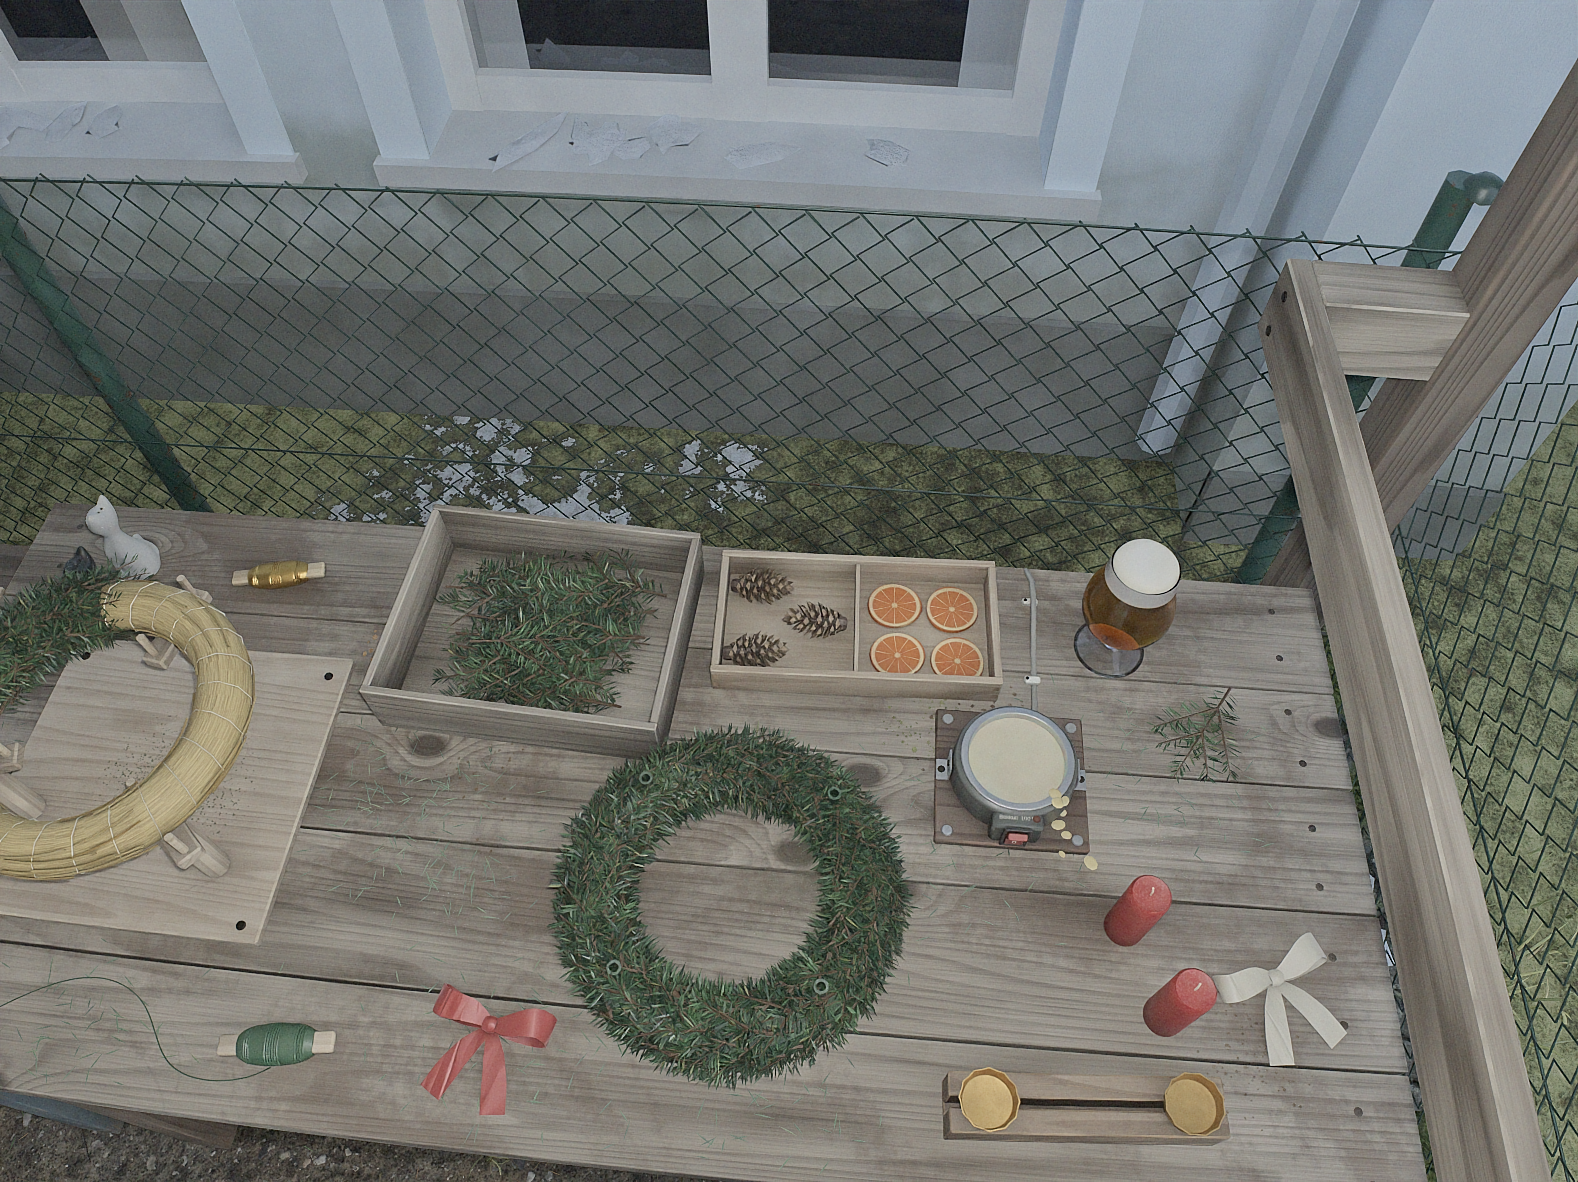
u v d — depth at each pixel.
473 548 1.251
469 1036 0.952
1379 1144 0.904
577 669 1.140
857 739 1.122
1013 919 1.017
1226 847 1.055
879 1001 0.976
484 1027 0.949
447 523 1.217
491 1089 0.931
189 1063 0.945
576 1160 0.904
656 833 1.041
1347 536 0.800
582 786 1.094
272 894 1.021
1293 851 1.052
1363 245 1.114
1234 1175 0.894
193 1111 0.923
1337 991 0.977
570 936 0.958
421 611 1.182
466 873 1.044
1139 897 0.933
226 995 0.979
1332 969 0.988
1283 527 1.520
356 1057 0.950
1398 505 1.112
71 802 1.071
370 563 1.249
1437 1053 0.627
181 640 1.006
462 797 1.087
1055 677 1.162
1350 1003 0.971
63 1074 0.939
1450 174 1.086
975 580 1.217
